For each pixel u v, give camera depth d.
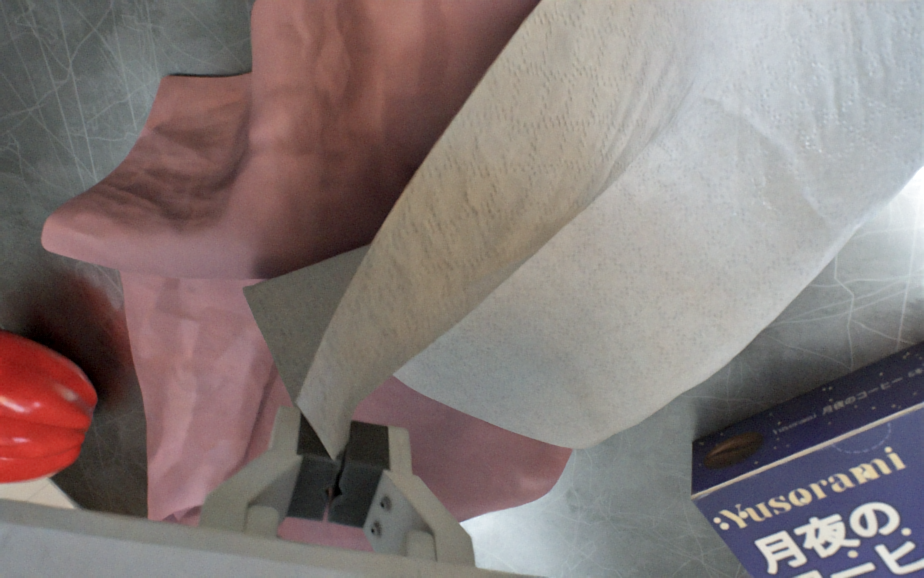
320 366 0.153
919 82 0.282
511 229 0.212
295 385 0.226
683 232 0.320
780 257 0.311
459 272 0.200
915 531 0.324
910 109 0.284
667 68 0.251
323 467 0.167
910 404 0.303
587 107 0.220
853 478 0.320
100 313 0.445
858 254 0.319
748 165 0.311
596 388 0.353
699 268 0.321
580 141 0.223
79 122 0.390
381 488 0.169
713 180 0.316
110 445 0.493
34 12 0.369
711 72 0.286
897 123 0.287
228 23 0.346
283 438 0.167
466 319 0.334
